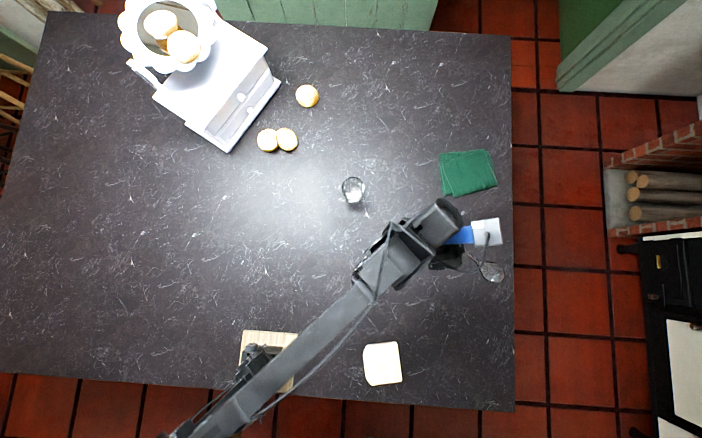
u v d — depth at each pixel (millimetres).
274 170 1002
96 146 1021
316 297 937
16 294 948
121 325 930
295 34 1079
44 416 1633
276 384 385
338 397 893
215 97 836
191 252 963
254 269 952
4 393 1653
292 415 1622
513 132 1856
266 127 1025
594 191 1794
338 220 974
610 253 1737
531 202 1789
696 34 1416
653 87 1817
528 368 1647
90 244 970
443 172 981
